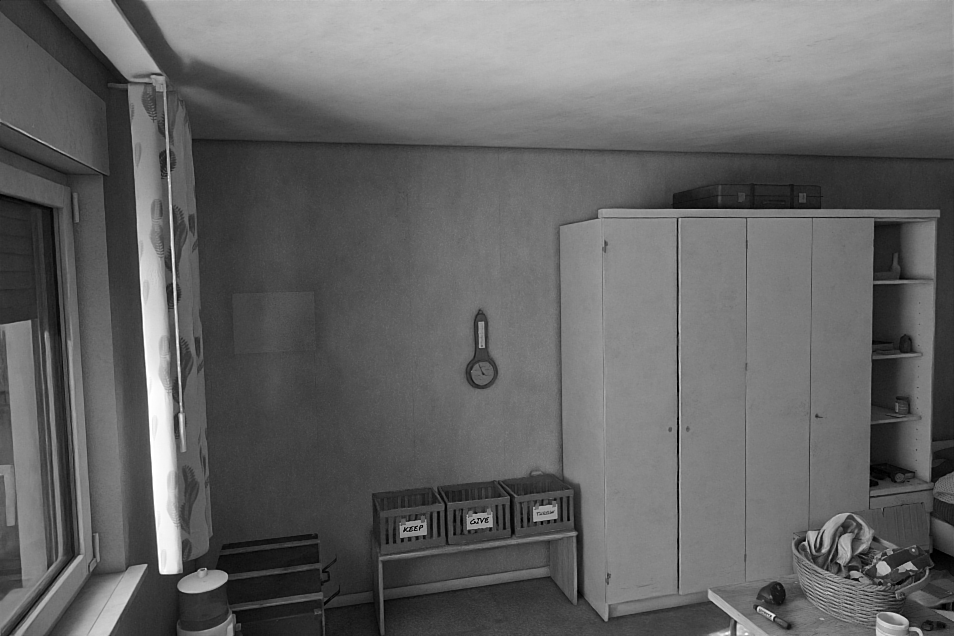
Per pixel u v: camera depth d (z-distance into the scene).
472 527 3.475
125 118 2.419
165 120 2.022
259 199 3.461
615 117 3.092
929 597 3.255
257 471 3.538
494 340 3.828
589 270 3.490
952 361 4.688
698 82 2.534
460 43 2.042
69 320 2.005
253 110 2.812
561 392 3.952
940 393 4.678
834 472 3.752
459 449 3.813
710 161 4.113
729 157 4.145
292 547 3.352
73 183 2.091
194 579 2.392
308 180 3.518
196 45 2.009
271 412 3.539
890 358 4.182
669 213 3.400
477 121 3.111
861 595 2.020
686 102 2.839
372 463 3.691
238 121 3.005
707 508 3.539
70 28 1.851
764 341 3.585
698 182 4.101
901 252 4.077
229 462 3.500
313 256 3.547
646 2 1.758
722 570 3.592
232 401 3.486
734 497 3.590
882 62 2.332
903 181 4.491
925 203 4.548
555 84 2.518
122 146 2.363
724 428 3.544
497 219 3.791
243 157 3.430
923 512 3.435
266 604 2.757
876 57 2.273
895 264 4.004
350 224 3.586
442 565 3.828
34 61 1.574
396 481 3.731
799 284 3.621
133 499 2.327
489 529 3.627
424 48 2.081
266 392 3.526
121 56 1.855
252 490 3.538
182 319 2.129
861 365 3.756
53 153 1.736
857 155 4.341
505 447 3.883
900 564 2.063
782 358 3.621
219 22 1.831
